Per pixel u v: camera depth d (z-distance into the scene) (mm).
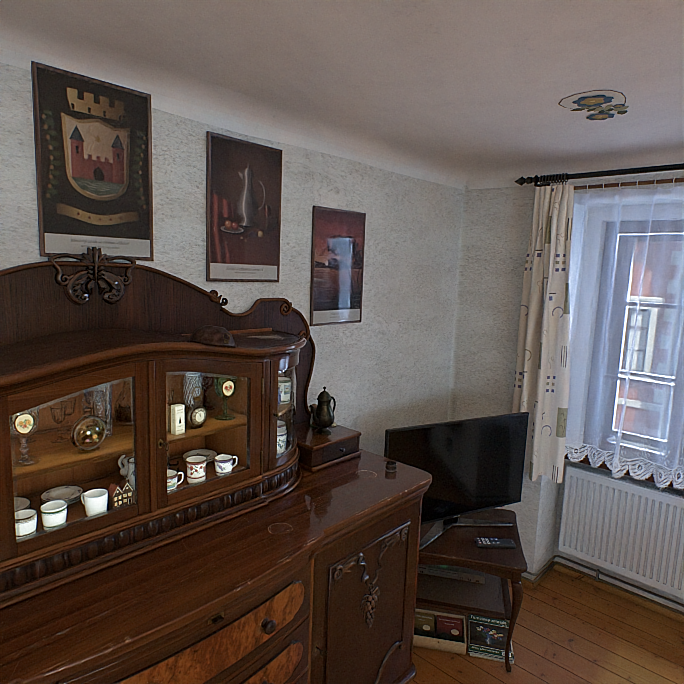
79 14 1272
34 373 1181
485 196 3103
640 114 1880
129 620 1176
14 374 1156
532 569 3090
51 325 1546
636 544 2861
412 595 2116
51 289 1534
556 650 2596
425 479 2033
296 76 1627
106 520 1376
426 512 2559
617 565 2945
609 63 1444
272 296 2193
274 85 1716
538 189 2732
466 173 3066
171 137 1779
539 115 1936
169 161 1784
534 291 2773
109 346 1354
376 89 1716
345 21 1253
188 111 1809
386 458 2248
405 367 2973
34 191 1498
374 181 2576
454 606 2487
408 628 2126
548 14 1185
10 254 1474
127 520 1419
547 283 2685
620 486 2893
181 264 1866
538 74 1542
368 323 2679
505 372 3106
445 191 3046
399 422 2998
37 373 1185
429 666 2460
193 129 1835
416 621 2700
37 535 1258
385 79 1624
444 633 2618
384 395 2860
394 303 2819
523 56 1418
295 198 2218
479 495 2707
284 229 2195
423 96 1769
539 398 2756
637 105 1784
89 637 1120
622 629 2769
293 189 2203
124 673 1150
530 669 2464
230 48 1437
